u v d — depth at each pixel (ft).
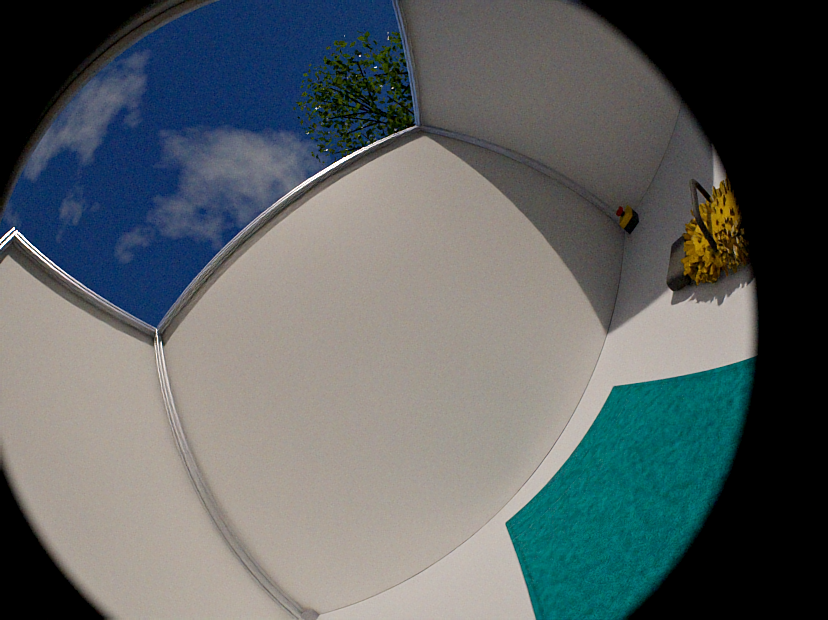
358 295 1.641
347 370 1.433
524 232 1.553
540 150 1.664
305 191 2.449
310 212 2.231
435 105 2.188
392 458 1.156
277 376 1.525
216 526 1.015
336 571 0.868
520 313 1.310
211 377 1.665
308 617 0.601
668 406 0.233
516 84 1.107
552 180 1.770
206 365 1.731
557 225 1.508
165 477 1.007
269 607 0.600
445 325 1.406
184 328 2.028
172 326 2.120
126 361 1.372
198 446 1.424
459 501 0.958
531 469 0.915
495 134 1.982
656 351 0.427
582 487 0.460
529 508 0.660
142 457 0.934
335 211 2.131
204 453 1.388
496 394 1.161
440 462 1.086
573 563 0.194
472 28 0.670
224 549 0.885
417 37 1.155
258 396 1.495
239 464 1.305
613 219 1.360
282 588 0.807
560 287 1.295
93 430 0.623
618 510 0.207
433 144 2.454
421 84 1.955
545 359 1.150
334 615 0.616
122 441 0.842
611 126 0.606
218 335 1.831
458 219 1.746
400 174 2.209
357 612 0.594
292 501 1.139
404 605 0.525
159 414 1.430
